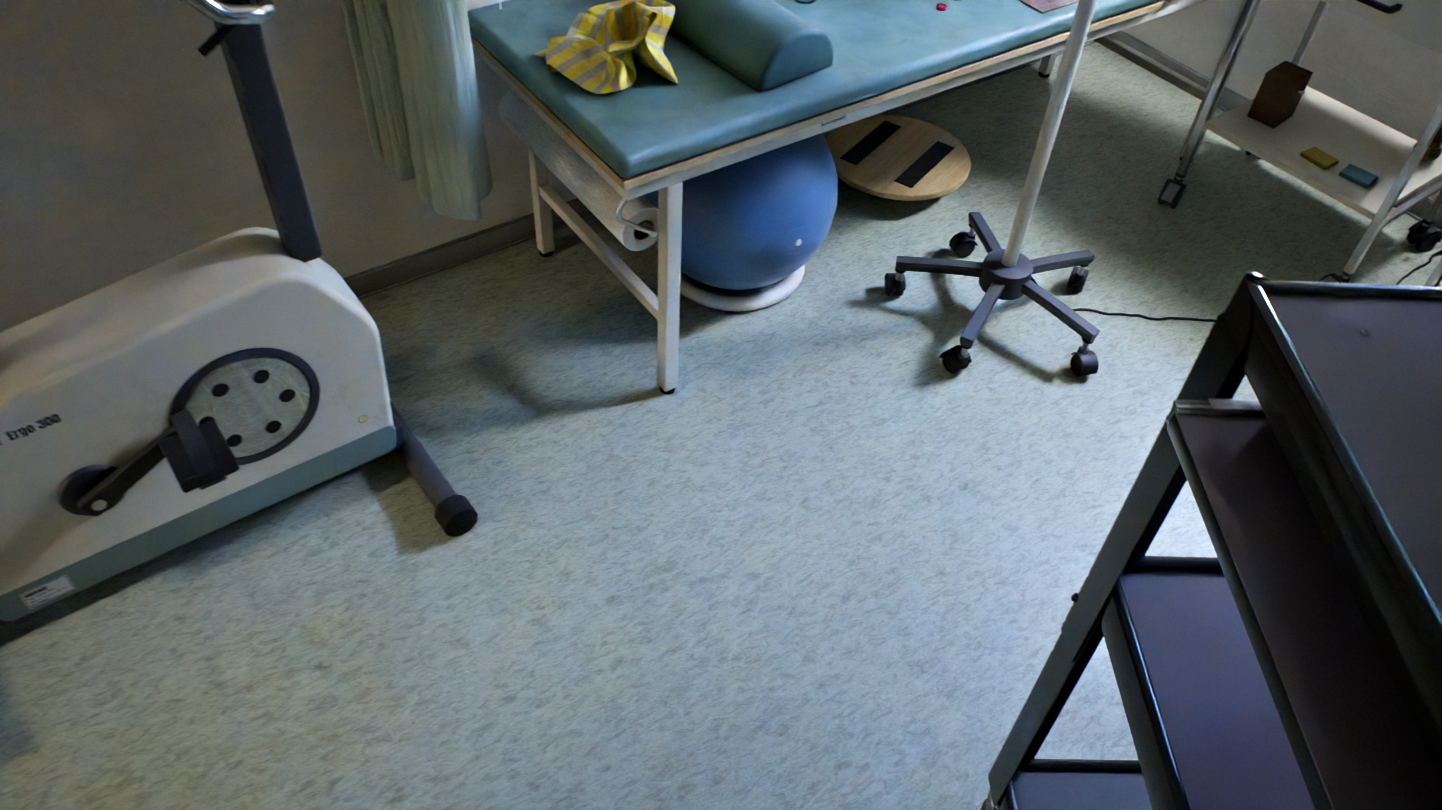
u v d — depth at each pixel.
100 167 1.893
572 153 2.012
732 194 2.150
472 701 1.719
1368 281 2.593
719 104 1.848
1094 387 2.290
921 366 2.313
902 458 2.124
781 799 1.627
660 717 1.713
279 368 1.679
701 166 1.857
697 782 1.640
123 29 1.774
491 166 2.383
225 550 1.902
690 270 2.311
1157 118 3.090
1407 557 0.665
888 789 1.645
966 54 2.043
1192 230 2.709
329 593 1.849
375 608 1.832
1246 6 2.403
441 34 1.723
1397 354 0.807
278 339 1.647
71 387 1.484
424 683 1.737
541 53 1.929
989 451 2.147
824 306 2.438
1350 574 0.706
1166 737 0.987
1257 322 0.835
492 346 2.300
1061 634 1.241
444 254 2.448
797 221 2.204
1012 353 2.354
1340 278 2.483
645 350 2.311
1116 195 2.803
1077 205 2.763
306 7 1.927
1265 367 0.821
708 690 1.750
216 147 1.994
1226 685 1.036
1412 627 0.643
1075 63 1.976
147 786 1.596
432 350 2.284
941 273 2.541
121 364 1.509
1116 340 2.399
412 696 1.720
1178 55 3.205
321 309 1.661
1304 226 2.744
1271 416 0.810
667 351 2.127
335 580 1.868
